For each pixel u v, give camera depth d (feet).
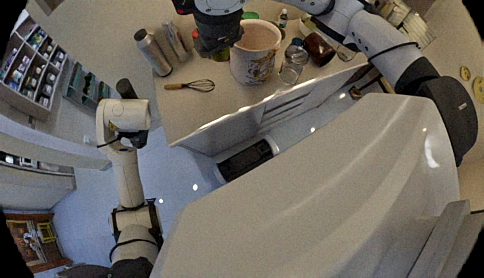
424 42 2.241
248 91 2.025
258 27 1.609
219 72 2.107
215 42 0.886
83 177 4.345
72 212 3.743
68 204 3.829
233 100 1.994
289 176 0.214
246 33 1.700
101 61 1.364
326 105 5.102
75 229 3.466
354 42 0.638
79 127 3.331
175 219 0.246
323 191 0.167
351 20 0.556
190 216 0.216
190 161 4.646
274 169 0.240
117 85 0.702
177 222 0.221
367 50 0.553
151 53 1.555
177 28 1.580
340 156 0.198
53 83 1.711
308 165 0.215
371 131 0.202
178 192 4.399
